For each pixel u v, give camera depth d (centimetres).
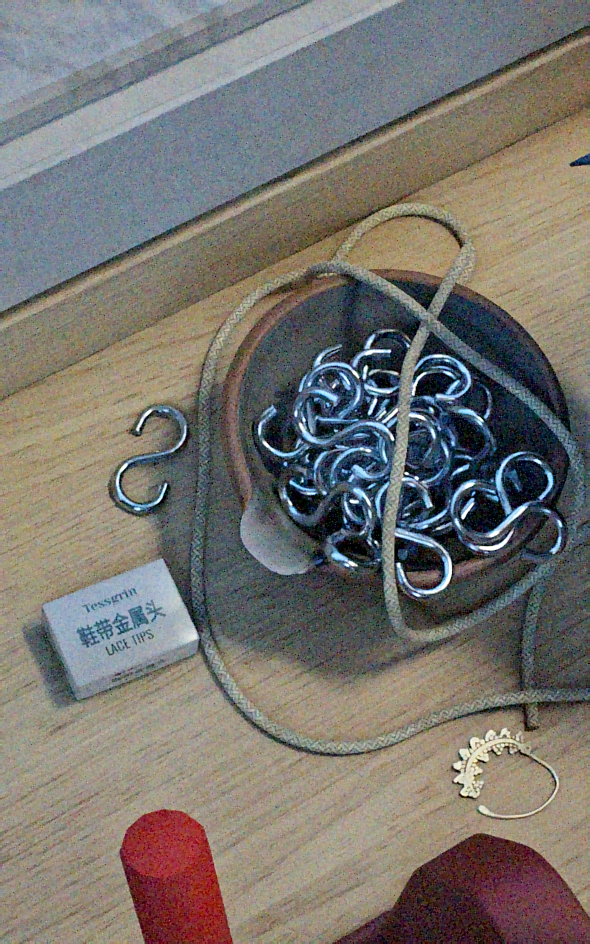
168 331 110.6
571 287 113.6
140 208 100.2
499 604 105.5
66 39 92.5
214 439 108.6
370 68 101.1
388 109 105.5
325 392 101.2
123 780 101.9
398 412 100.3
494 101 110.7
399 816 102.5
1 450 107.4
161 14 93.3
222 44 95.8
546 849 102.6
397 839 102.1
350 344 106.7
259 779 102.6
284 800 102.3
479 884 85.6
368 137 107.6
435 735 104.1
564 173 116.1
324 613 105.8
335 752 103.0
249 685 104.2
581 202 115.5
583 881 102.2
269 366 104.4
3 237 95.5
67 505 106.7
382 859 101.7
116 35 92.8
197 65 95.3
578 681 105.8
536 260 114.0
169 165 98.3
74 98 92.8
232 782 102.4
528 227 114.7
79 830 100.9
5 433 107.7
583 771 104.1
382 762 103.4
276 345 104.4
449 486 102.2
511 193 115.3
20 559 105.4
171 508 107.1
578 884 102.1
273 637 105.2
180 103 94.4
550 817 103.2
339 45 97.7
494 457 105.9
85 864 100.4
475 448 106.7
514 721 104.7
